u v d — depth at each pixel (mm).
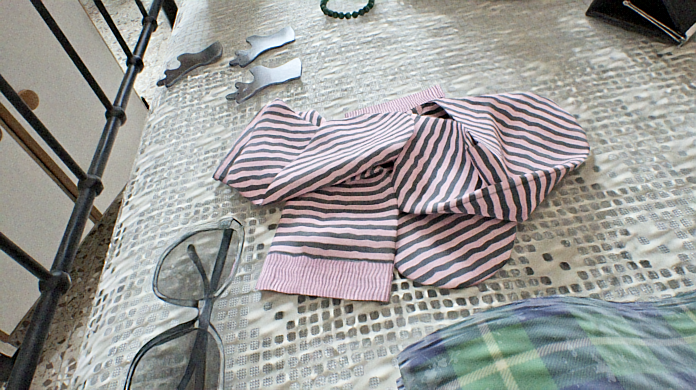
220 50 500
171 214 357
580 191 312
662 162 318
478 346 184
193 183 378
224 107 444
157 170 399
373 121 387
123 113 655
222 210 350
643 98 361
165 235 355
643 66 400
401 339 263
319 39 498
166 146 429
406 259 294
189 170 401
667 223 294
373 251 300
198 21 595
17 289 839
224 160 374
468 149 289
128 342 286
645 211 295
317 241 308
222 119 432
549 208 306
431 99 396
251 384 266
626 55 413
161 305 300
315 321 287
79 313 975
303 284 293
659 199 299
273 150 364
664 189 304
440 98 380
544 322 187
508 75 419
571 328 186
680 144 325
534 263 281
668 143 328
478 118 349
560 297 199
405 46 479
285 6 585
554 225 306
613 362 176
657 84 369
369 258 298
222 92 462
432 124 355
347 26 508
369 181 342
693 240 277
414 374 190
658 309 220
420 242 300
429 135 352
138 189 392
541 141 340
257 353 279
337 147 361
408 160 333
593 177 318
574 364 173
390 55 461
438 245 297
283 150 366
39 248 872
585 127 362
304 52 502
